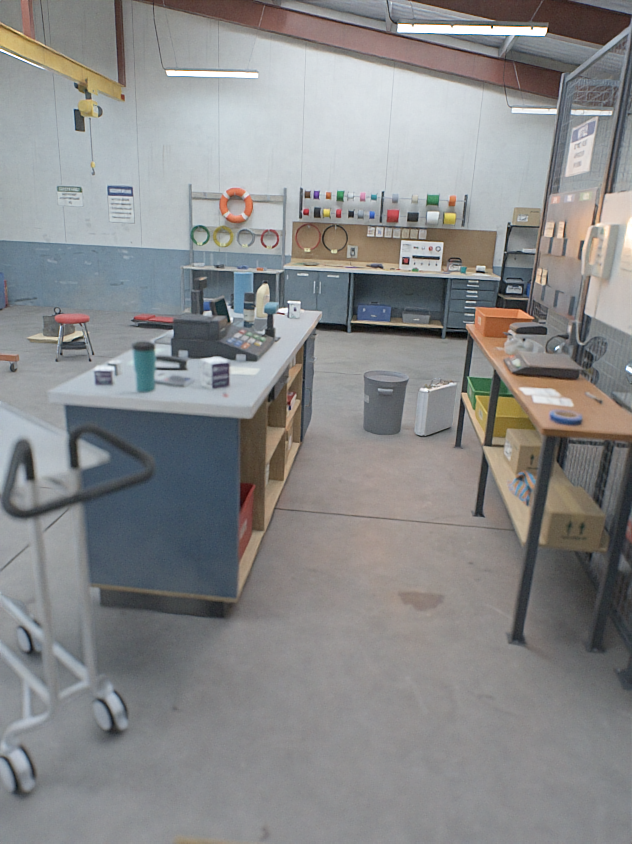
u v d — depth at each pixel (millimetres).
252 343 2983
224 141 8973
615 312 2647
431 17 7737
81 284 9852
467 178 8765
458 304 8615
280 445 3490
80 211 9508
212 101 8829
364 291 9395
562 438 3303
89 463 1659
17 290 10000
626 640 2330
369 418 4761
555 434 2165
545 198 4027
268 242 9337
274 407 3426
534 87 8235
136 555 2437
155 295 9772
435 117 8576
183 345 2843
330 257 9281
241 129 8899
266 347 3034
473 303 8588
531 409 2368
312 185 9022
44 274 9869
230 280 9570
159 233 9476
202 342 2828
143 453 1561
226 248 9433
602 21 5923
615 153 2842
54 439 1817
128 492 2355
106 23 8676
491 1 5974
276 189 9094
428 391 4620
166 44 8672
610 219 2793
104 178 9319
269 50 8552
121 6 8500
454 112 8531
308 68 8566
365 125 8704
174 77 8789
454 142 8644
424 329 9468
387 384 4605
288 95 8697
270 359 2898
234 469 2277
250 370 2666
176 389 2339
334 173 8940
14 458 1372
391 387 4622
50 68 6900
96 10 8640
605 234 2725
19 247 9781
